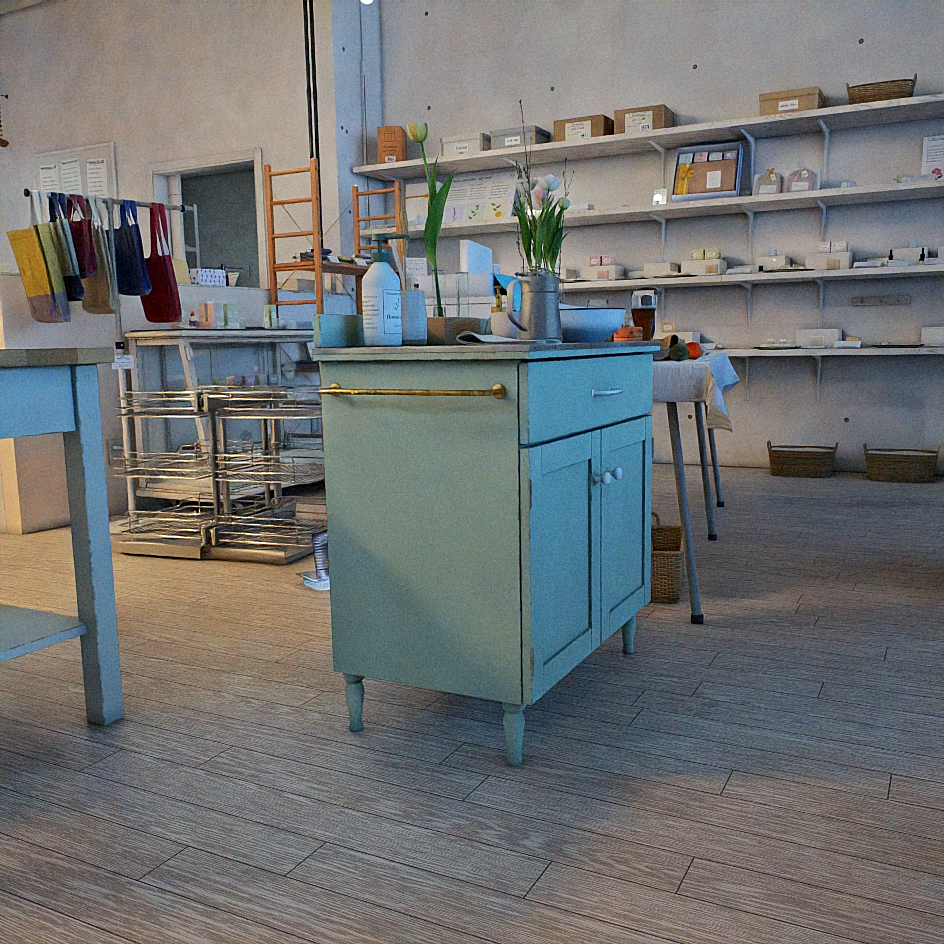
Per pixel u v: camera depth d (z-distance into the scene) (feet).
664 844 4.742
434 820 5.024
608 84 18.475
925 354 16.516
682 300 18.381
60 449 13.490
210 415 11.161
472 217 19.765
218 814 5.134
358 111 20.094
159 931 4.116
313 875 4.527
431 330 6.629
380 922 4.149
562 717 6.359
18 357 5.521
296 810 5.162
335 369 5.787
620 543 6.882
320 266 16.701
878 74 16.257
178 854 4.738
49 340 13.237
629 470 6.988
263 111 20.247
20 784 5.535
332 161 19.556
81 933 4.113
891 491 15.160
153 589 9.934
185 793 5.383
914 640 7.806
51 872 4.597
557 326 6.182
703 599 9.146
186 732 6.234
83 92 22.645
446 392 5.227
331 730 6.220
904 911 4.154
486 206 19.687
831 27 16.497
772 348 16.455
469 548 5.515
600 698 6.682
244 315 16.824
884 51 16.166
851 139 16.594
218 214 34.138
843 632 8.051
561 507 5.797
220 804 5.246
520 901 4.284
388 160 19.640
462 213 19.916
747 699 6.610
